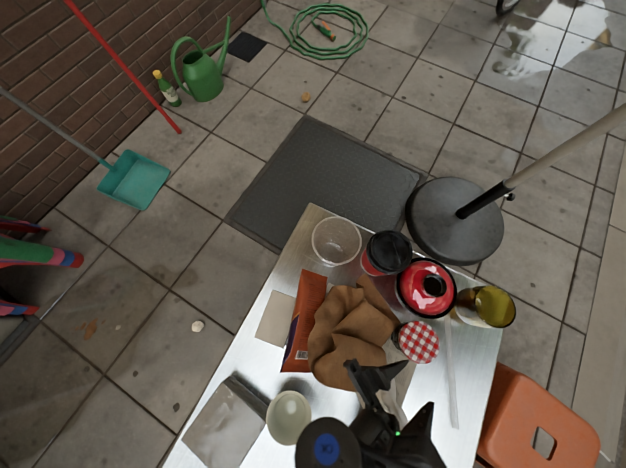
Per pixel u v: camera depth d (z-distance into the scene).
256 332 0.463
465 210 1.018
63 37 0.927
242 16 1.589
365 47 1.558
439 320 0.499
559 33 1.606
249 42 1.565
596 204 1.194
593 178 1.241
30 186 1.064
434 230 1.070
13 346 0.978
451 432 0.436
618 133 1.335
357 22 1.619
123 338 0.989
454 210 1.083
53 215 1.167
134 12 1.080
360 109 1.386
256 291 1.051
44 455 0.862
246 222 1.156
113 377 0.942
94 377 0.943
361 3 1.703
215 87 1.369
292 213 1.172
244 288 1.055
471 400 0.453
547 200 1.200
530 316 1.021
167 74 1.347
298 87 1.443
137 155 1.221
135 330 0.999
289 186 1.221
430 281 0.434
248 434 0.395
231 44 1.555
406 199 1.199
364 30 1.609
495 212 1.105
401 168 1.258
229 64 1.503
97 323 1.007
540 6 1.699
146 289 1.054
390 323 0.466
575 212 1.178
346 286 0.506
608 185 1.228
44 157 1.057
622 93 1.433
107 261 1.093
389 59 1.522
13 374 0.946
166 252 1.107
